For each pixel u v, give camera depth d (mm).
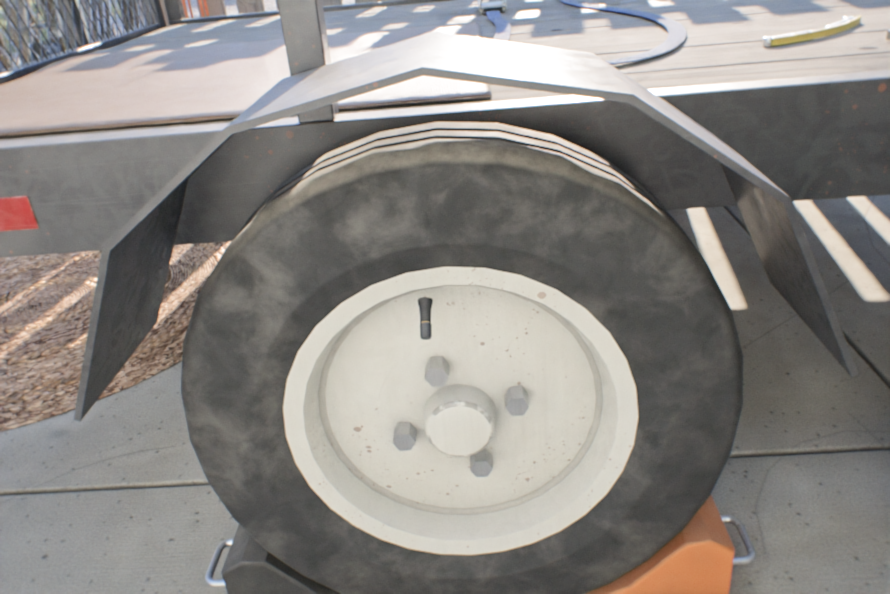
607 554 723
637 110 673
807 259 540
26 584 881
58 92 1009
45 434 1158
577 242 569
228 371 632
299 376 644
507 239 568
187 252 1791
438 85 824
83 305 1570
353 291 600
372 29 1387
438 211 560
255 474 684
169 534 936
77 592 863
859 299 1321
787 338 1225
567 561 727
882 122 674
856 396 1070
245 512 709
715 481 683
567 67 553
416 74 484
